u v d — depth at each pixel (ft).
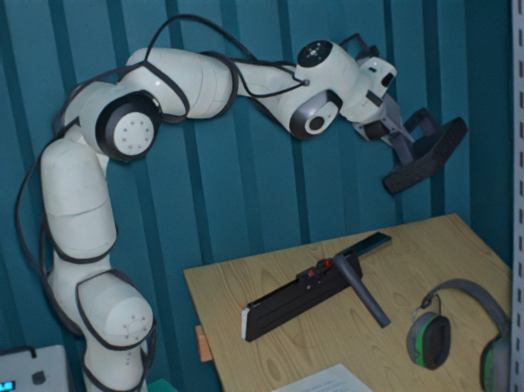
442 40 7.939
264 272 7.506
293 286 6.746
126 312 5.147
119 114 4.856
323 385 6.062
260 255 7.770
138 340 5.242
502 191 7.560
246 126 8.122
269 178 8.323
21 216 8.071
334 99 5.699
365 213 8.669
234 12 7.710
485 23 7.525
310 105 5.667
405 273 7.240
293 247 7.832
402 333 6.502
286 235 8.573
